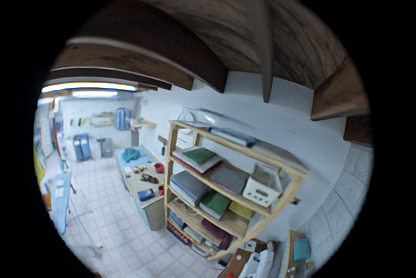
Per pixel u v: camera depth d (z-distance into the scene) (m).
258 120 0.691
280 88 0.544
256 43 0.139
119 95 1.845
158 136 1.471
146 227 1.109
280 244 0.516
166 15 0.170
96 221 0.652
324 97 0.244
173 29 0.245
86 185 1.079
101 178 1.528
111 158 2.355
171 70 0.721
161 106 1.378
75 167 1.170
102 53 0.223
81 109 1.298
